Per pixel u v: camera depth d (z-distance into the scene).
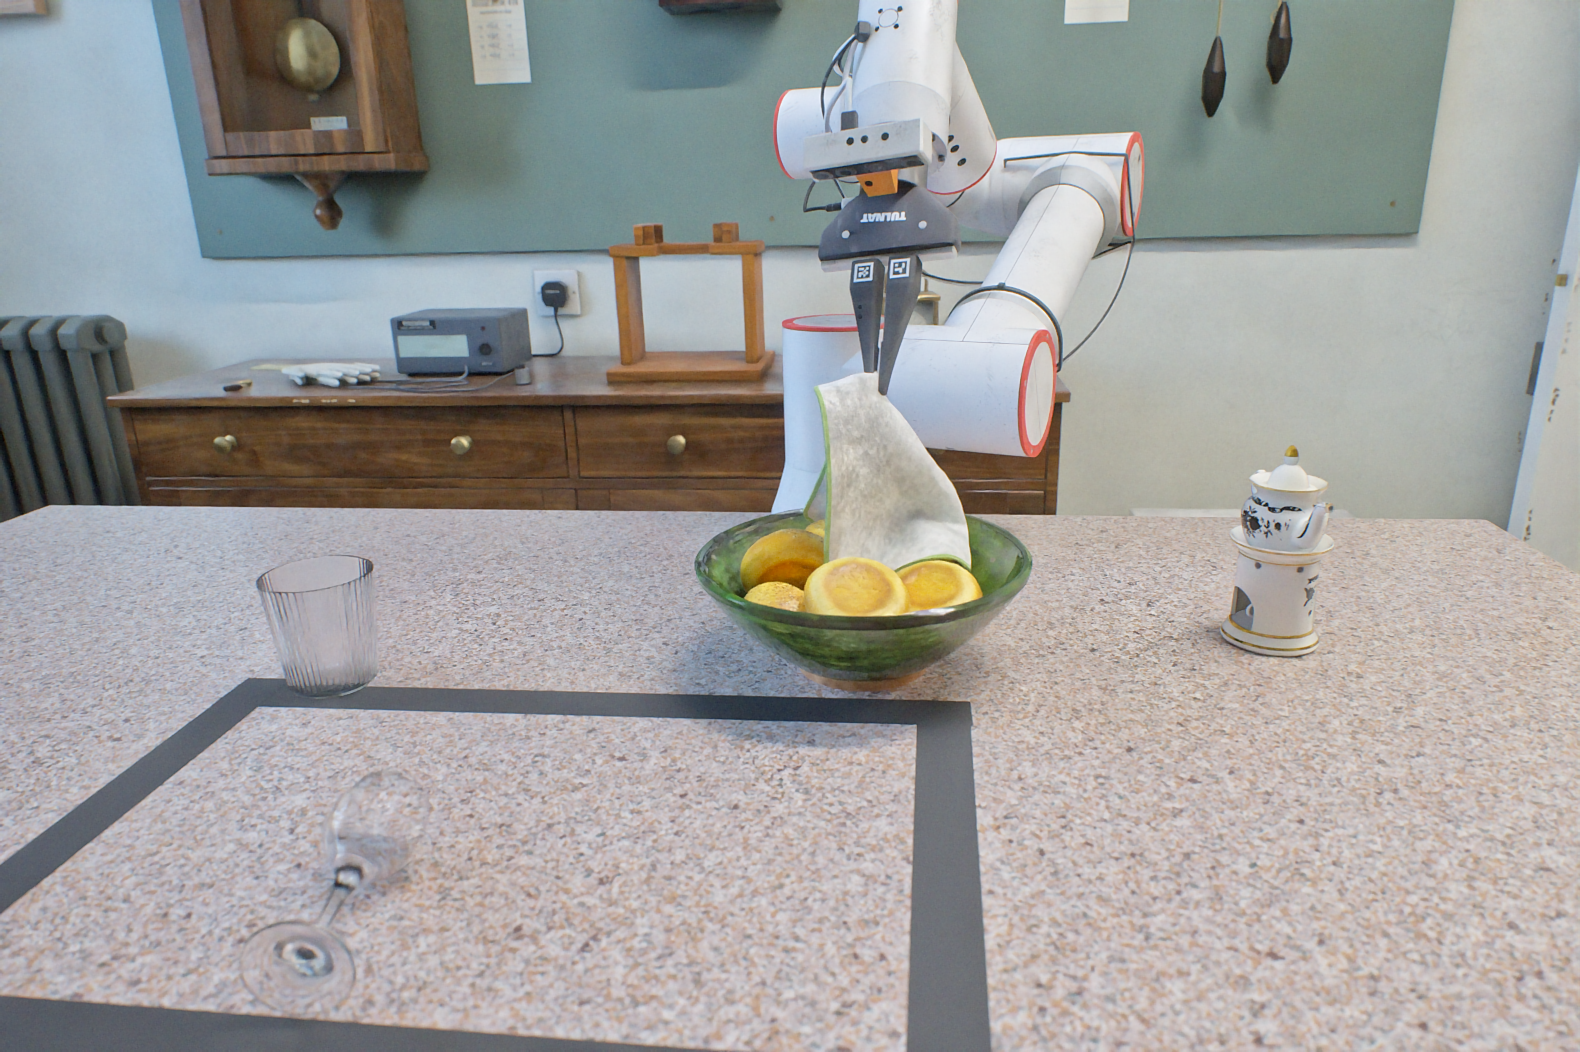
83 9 1.973
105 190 2.077
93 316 2.032
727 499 1.699
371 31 1.782
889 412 0.767
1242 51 1.781
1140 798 0.620
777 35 1.847
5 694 0.792
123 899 0.554
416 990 0.484
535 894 0.549
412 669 0.816
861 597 0.712
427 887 0.557
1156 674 0.775
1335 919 0.515
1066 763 0.660
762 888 0.549
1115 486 2.056
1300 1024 0.452
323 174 1.895
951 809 0.614
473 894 0.550
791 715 0.729
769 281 2.001
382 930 0.525
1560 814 0.594
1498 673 0.763
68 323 2.000
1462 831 0.581
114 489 2.089
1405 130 1.793
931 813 0.610
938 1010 0.464
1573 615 0.859
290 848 0.594
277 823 0.618
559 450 1.702
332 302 2.102
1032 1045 0.444
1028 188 1.190
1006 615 0.889
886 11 0.798
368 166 1.847
